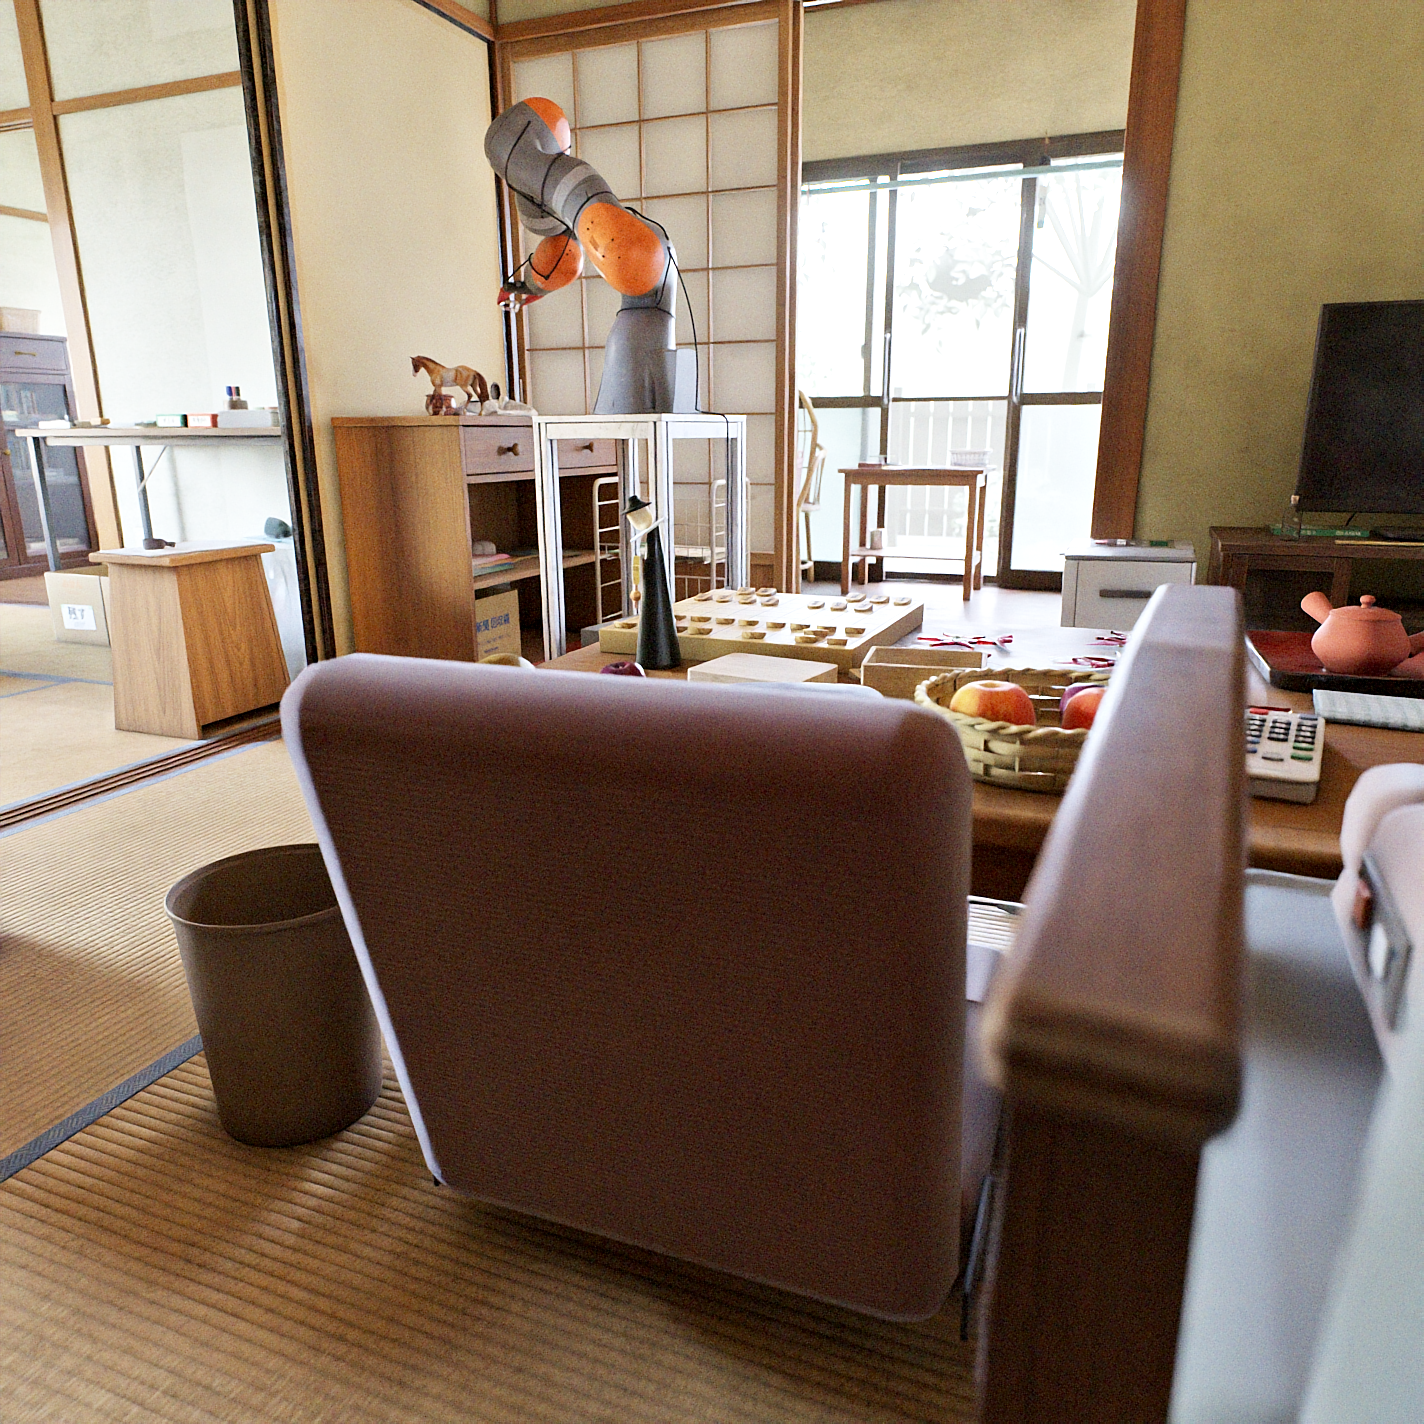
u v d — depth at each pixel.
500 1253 0.965
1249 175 2.580
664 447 2.342
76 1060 1.267
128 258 3.964
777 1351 0.861
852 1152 0.716
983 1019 0.241
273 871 1.214
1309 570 2.314
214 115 3.663
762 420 3.232
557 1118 0.820
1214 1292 0.365
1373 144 2.474
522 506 3.515
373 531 2.730
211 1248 0.973
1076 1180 0.267
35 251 5.865
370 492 2.703
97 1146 1.113
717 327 3.213
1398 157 2.463
